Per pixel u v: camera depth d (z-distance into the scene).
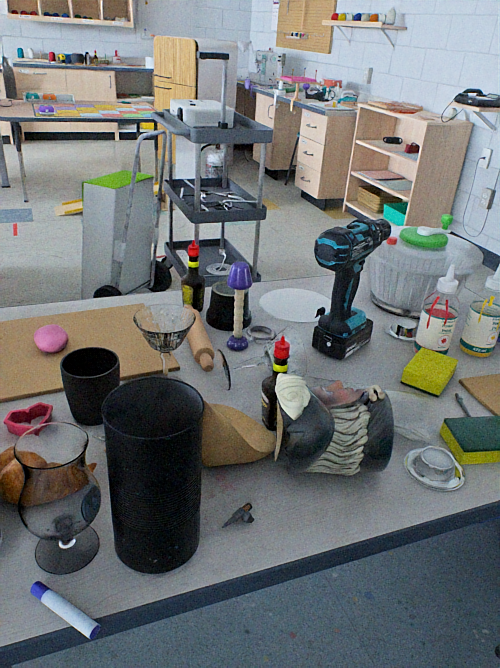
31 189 4.288
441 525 0.701
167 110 2.700
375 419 0.692
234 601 1.337
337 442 0.681
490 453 0.784
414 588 1.401
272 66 5.227
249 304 1.200
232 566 0.617
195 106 2.472
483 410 0.910
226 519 0.675
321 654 1.237
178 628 1.269
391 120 4.048
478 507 0.720
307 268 3.234
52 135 5.943
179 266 2.748
